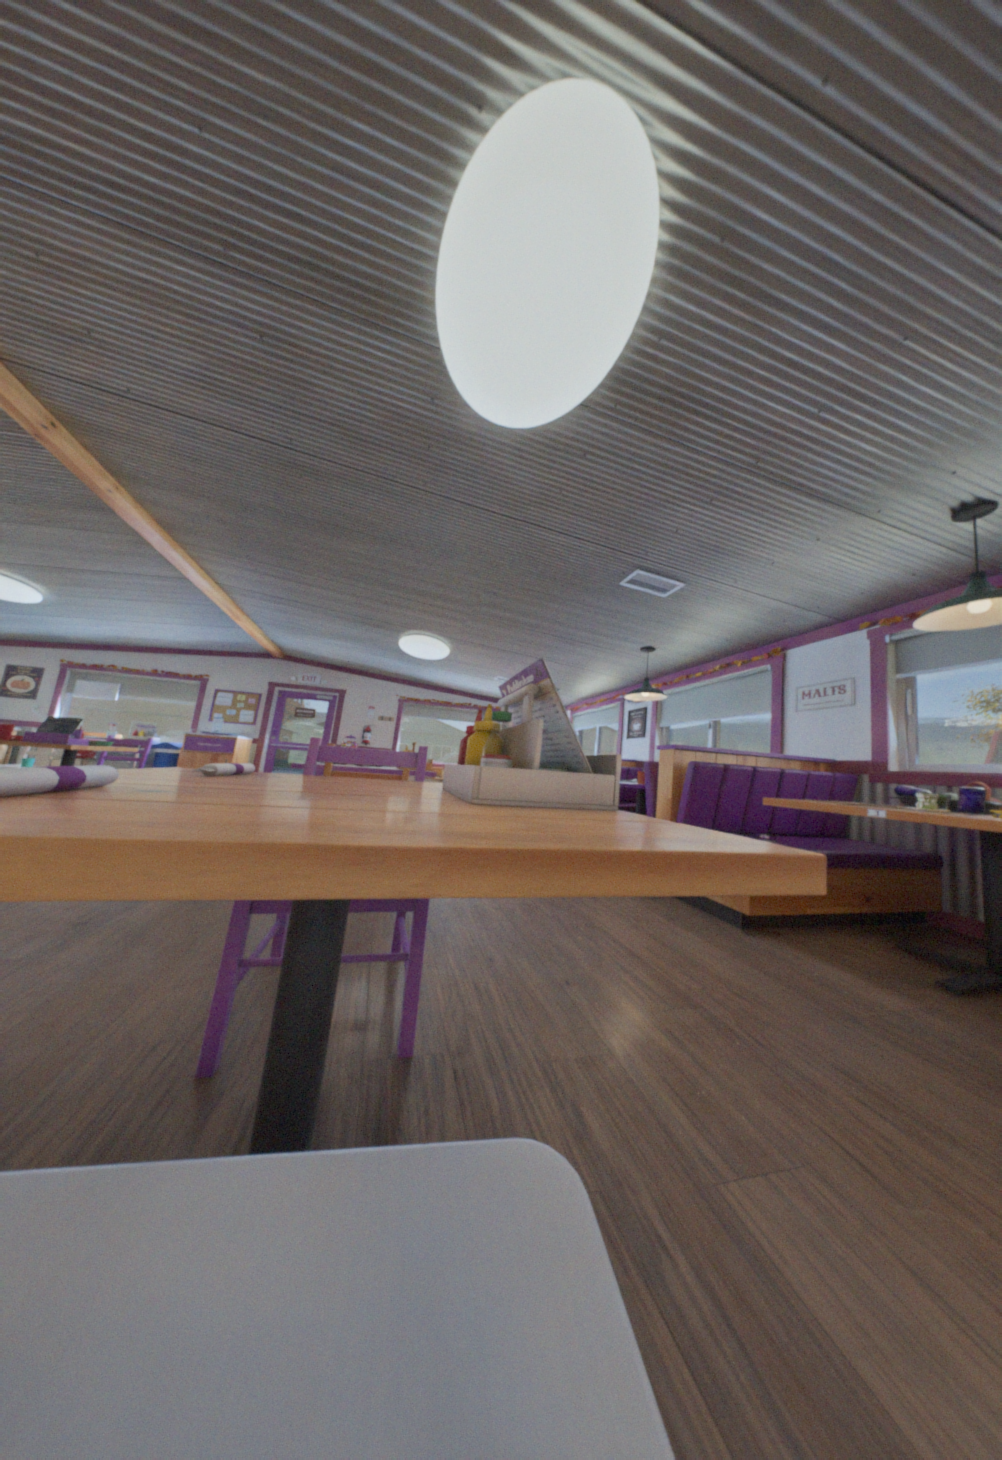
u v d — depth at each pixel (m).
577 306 1.039
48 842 0.181
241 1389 0.165
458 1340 0.183
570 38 0.712
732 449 1.463
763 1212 0.570
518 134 0.790
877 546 1.831
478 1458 0.152
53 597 3.880
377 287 1.135
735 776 2.103
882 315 1.024
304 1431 0.156
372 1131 0.653
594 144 0.785
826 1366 0.422
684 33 0.690
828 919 1.797
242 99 0.841
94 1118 0.642
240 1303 0.191
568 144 0.788
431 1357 0.177
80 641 5.300
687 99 0.755
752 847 0.295
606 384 1.307
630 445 1.514
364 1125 0.663
